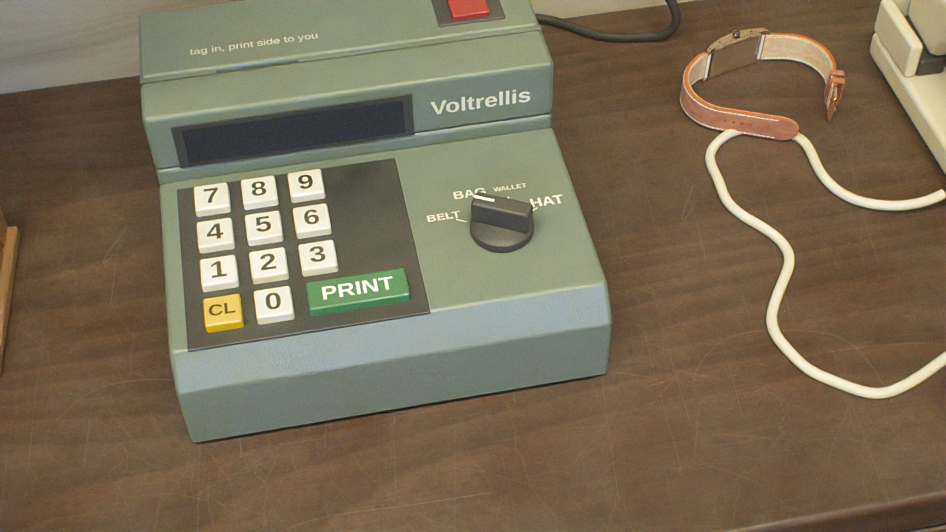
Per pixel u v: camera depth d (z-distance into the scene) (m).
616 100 0.835
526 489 0.646
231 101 0.680
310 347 0.636
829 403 0.678
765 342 0.705
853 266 0.740
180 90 0.686
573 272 0.657
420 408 0.679
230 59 0.702
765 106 0.829
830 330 0.710
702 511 0.637
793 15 0.889
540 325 0.650
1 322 0.711
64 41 0.830
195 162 0.697
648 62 0.859
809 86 0.841
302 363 0.636
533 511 0.638
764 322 0.714
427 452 0.661
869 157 0.797
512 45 0.707
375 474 0.653
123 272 0.744
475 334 0.646
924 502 0.642
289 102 0.682
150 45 0.711
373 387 0.655
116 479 0.653
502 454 0.660
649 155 0.801
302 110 0.686
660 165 0.795
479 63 0.697
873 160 0.796
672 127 0.817
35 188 0.789
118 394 0.688
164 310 0.725
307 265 0.655
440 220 0.681
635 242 0.754
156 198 0.782
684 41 0.872
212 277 0.650
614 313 0.719
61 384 0.692
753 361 0.696
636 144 0.808
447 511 0.639
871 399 0.679
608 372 0.693
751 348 0.702
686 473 0.651
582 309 0.652
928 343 0.703
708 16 0.890
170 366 0.699
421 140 0.718
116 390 0.689
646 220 0.765
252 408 0.649
